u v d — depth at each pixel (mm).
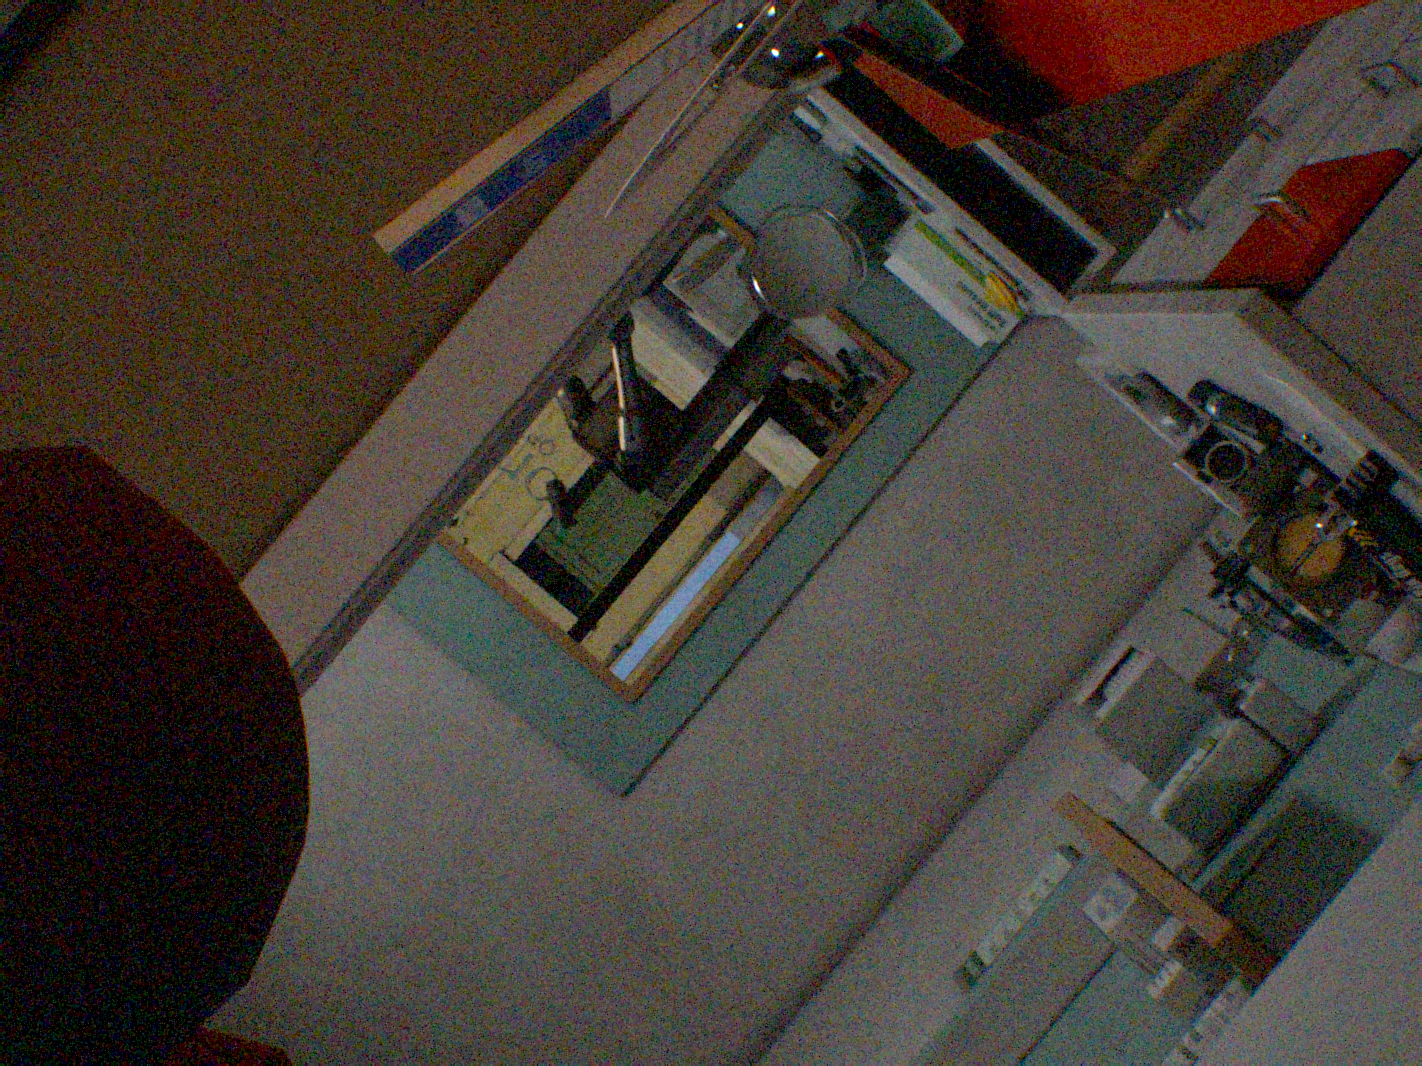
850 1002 6171
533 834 6433
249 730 96
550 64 2442
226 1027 6420
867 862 6467
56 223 2429
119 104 2428
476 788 6423
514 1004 6445
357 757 6409
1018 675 6465
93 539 95
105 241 2431
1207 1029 3831
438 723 6414
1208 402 4248
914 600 6449
